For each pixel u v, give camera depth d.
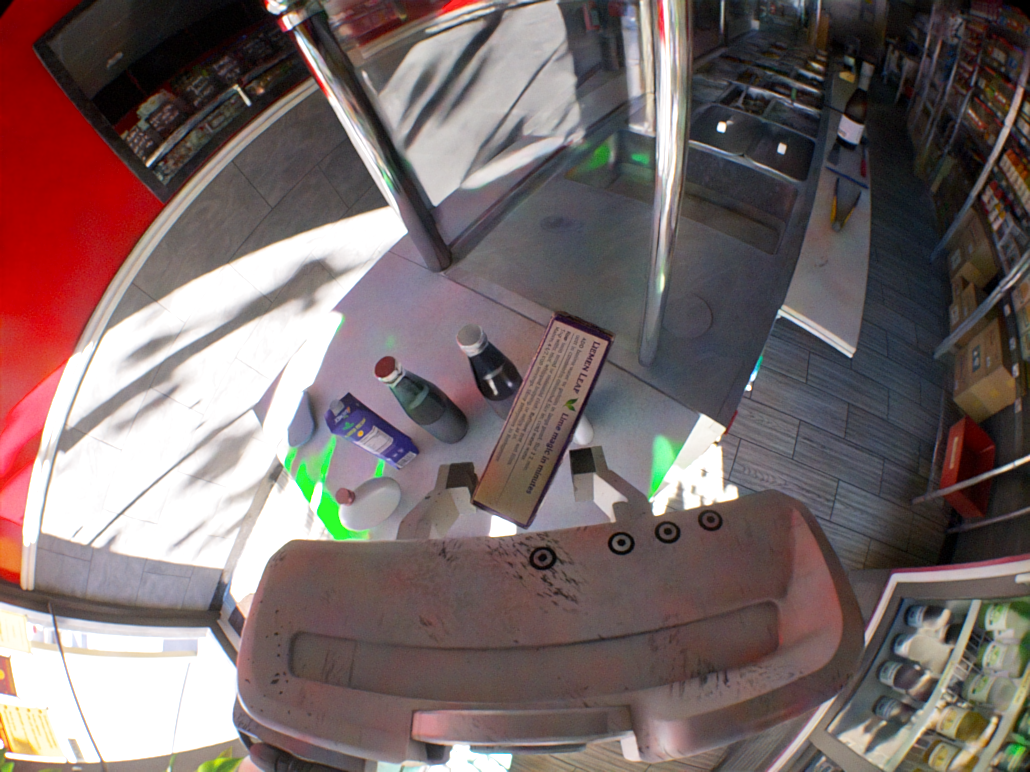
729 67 0.922
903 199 1.475
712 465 1.251
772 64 0.919
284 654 0.077
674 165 0.216
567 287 0.598
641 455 0.457
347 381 0.631
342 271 1.683
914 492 0.909
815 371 1.268
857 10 2.054
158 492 1.067
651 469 0.446
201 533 1.311
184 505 1.205
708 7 3.302
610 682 0.068
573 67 2.647
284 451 0.604
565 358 0.140
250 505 1.578
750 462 1.212
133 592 0.925
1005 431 0.550
